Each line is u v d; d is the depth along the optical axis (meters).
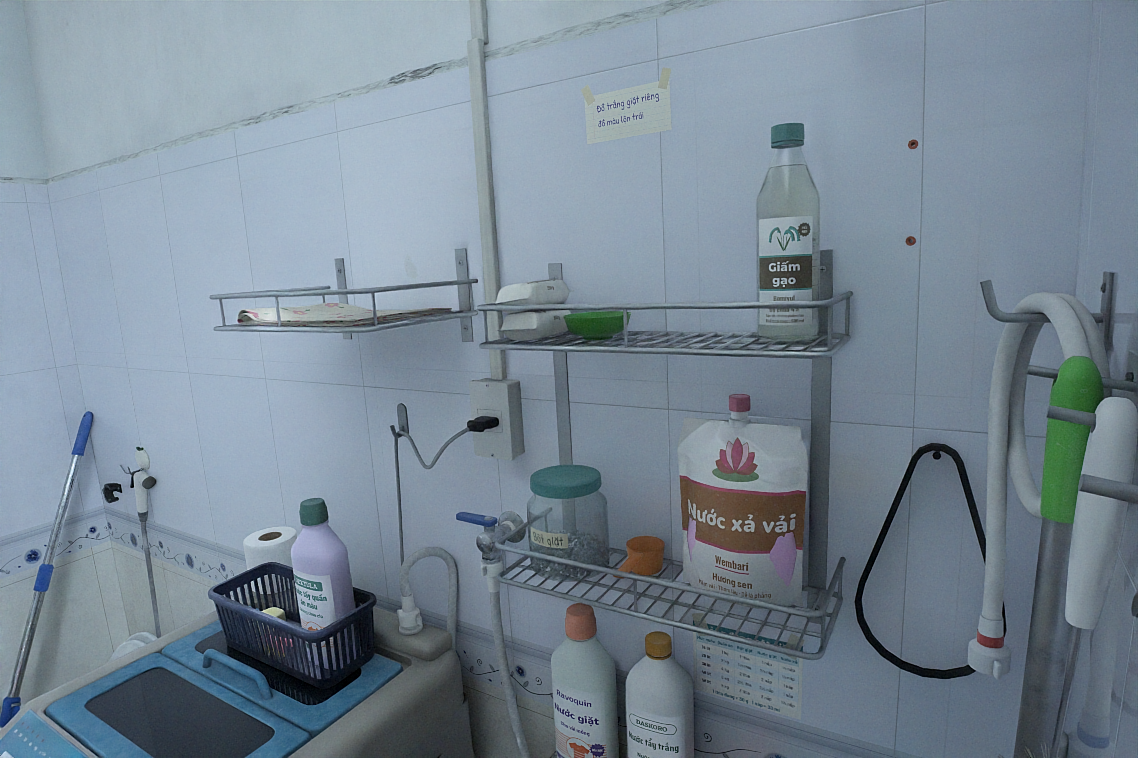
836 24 0.712
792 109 0.752
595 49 0.864
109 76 1.519
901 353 0.739
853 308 0.757
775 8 0.741
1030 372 0.400
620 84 0.855
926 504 0.753
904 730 0.811
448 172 1.027
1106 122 0.525
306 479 1.364
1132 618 0.381
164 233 1.484
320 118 1.154
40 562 1.789
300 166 1.203
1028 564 0.708
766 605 0.712
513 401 1.015
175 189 1.430
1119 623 0.409
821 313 0.774
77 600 1.873
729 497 0.790
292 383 1.331
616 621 1.014
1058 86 0.620
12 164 1.699
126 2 1.431
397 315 0.942
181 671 1.081
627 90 0.851
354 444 1.263
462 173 1.013
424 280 1.093
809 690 0.869
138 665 1.102
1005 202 0.661
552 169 0.930
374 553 1.292
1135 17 0.434
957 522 0.739
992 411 0.599
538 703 1.134
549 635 1.091
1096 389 0.377
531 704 1.143
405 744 0.997
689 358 0.874
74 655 1.869
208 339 1.464
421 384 1.140
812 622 0.847
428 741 1.045
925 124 0.686
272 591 1.238
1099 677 0.449
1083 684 0.497
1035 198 0.647
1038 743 0.426
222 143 1.313
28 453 1.756
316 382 1.289
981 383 0.702
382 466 1.232
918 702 0.796
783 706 0.892
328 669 1.065
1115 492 0.207
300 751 0.887
